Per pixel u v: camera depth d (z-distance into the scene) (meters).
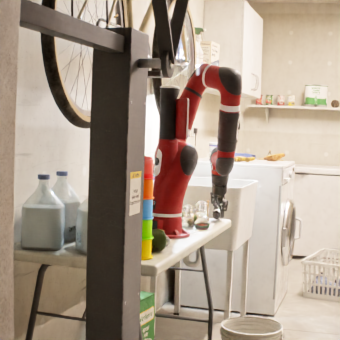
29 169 2.564
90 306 1.838
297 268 5.746
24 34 2.459
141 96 1.869
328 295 4.639
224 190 3.194
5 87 1.106
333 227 6.025
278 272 4.235
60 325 2.894
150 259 2.250
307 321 4.120
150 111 3.948
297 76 6.700
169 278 4.526
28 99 2.524
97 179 1.812
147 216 2.232
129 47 1.767
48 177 2.360
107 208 1.808
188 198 3.587
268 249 4.192
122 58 1.774
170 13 4.225
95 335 1.838
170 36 1.762
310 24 6.632
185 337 3.743
